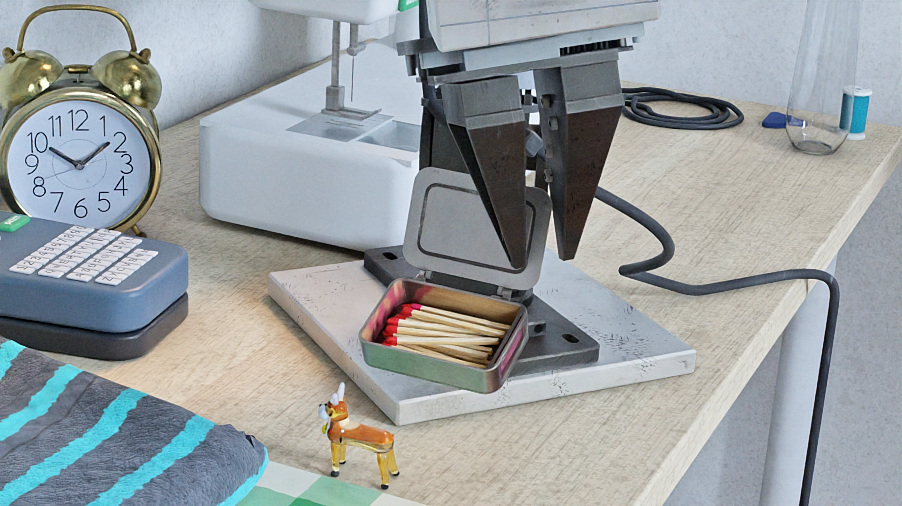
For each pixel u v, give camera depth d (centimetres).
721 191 134.8
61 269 99.8
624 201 97.7
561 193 73.9
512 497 86.9
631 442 93.4
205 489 80.6
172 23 141.0
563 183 73.0
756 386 175.1
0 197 124.4
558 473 89.6
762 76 164.3
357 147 115.1
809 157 144.6
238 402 95.3
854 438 172.3
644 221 98.2
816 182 138.2
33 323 99.7
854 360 169.6
